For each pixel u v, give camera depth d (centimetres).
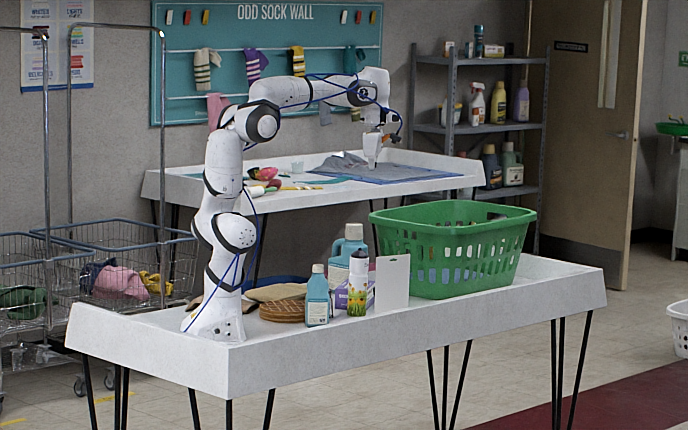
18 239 676.1
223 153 411.2
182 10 715.9
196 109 739.3
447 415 647.1
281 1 765.7
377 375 704.3
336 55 807.5
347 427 623.2
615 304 884.5
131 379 677.4
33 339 696.7
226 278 422.4
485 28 904.5
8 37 644.0
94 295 656.1
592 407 670.4
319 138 815.8
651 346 787.7
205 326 421.9
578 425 642.5
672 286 946.7
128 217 724.5
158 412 630.2
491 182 904.8
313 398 662.0
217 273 421.6
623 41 882.2
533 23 933.8
